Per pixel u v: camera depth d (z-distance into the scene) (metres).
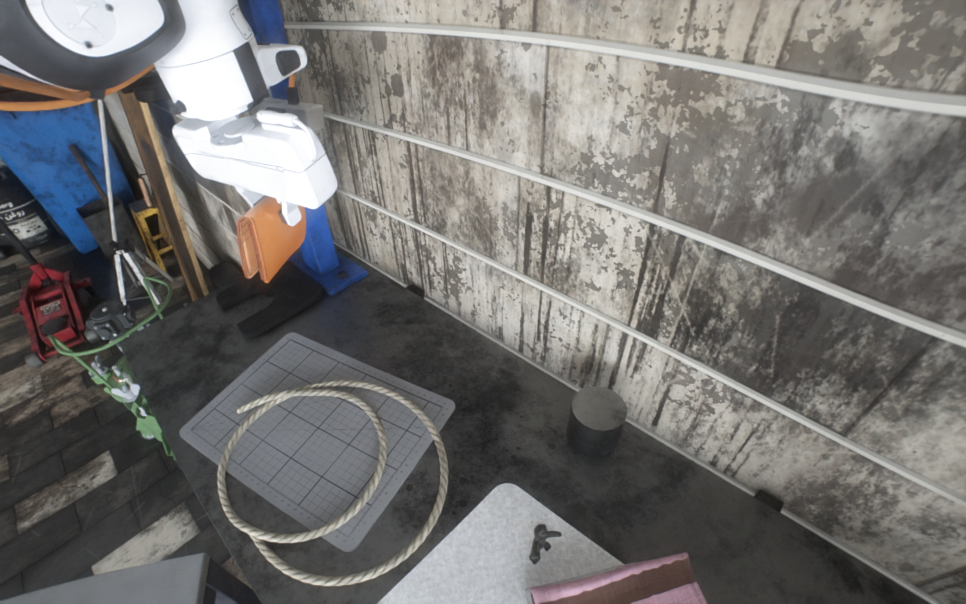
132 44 0.257
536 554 0.373
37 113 2.103
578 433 0.482
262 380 0.587
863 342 0.316
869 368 0.322
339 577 0.387
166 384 0.583
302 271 0.766
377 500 0.456
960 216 0.242
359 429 0.527
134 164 2.705
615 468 0.483
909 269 0.272
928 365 0.291
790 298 0.344
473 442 0.515
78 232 2.484
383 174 0.668
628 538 0.420
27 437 1.500
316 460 0.493
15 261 2.527
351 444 0.511
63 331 1.840
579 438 0.485
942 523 0.338
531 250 0.534
